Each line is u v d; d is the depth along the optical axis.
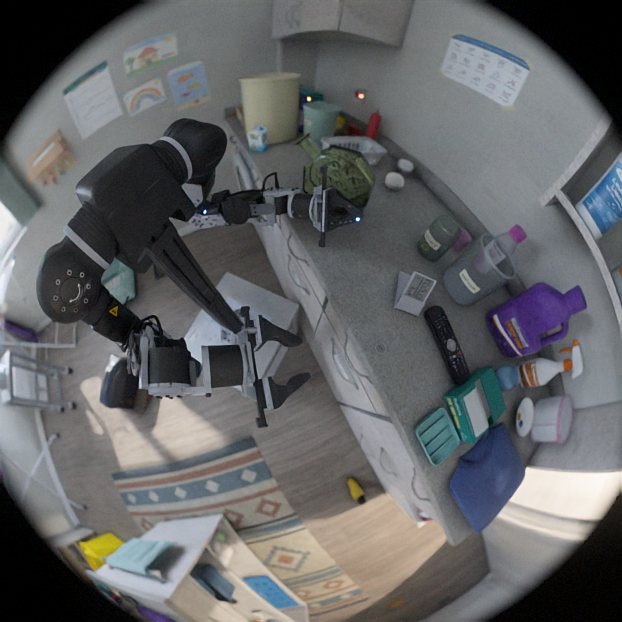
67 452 0.674
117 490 0.718
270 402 0.236
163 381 0.179
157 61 0.295
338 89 0.745
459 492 0.273
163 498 0.804
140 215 0.197
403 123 0.599
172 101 0.591
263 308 0.893
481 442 0.340
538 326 0.301
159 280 1.400
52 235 0.643
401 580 0.598
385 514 0.920
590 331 0.238
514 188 0.369
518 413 0.362
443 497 0.293
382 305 0.454
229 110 0.829
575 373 0.219
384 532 0.855
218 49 0.410
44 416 0.701
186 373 0.209
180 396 0.196
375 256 0.503
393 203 0.597
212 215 0.417
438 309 0.439
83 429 0.839
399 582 0.588
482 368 0.395
